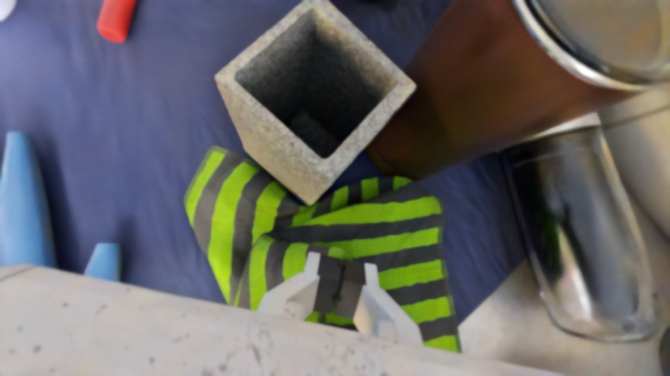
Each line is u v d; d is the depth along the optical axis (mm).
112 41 221
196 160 216
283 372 61
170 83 223
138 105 216
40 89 207
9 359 54
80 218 196
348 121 189
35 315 62
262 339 67
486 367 73
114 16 207
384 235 215
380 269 219
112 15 207
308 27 138
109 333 62
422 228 223
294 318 85
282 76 154
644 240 274
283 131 114
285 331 71
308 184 139
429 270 230
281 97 174
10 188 173
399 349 73
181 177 212
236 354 63
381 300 101
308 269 110
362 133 120
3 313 61
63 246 191
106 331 62
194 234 206
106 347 59
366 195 228
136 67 221
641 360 249
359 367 66
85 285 73
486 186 254
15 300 65
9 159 177
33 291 68
